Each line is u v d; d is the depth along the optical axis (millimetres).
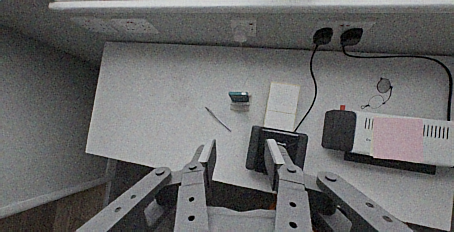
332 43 547
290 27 498
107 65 756
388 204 512
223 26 542
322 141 546
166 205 94
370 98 541
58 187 1110
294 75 593
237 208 1318
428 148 439
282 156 112
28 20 699
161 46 708
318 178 83
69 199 1640
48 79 978
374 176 525
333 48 574
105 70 757
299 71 590
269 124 550
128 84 727
